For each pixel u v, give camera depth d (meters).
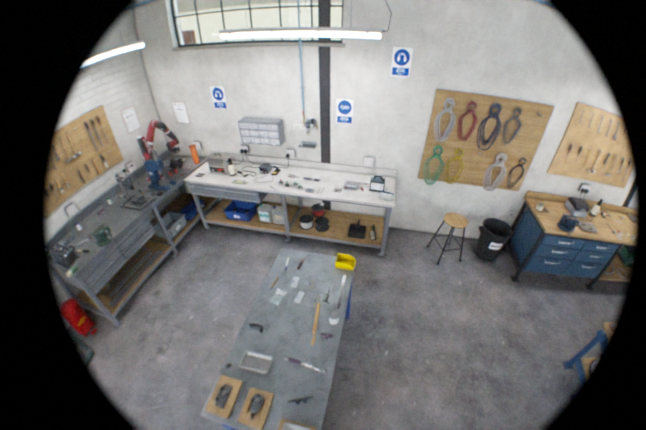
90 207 2.727
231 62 2.976
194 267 3.316
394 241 3.799
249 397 1.398
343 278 2.135
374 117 3.086
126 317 2.666
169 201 4.094
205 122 3.538
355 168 3.523
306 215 3.732
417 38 2.501
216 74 3.095
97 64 2.443
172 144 3.559
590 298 2.949
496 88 2.623
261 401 1.368
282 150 3.590
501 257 3.567
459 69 2.595
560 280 3.215
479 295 3.061
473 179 3.295
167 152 3.878
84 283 2.135
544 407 1.996
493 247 3.329
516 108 2.655
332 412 2.082
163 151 3.815
